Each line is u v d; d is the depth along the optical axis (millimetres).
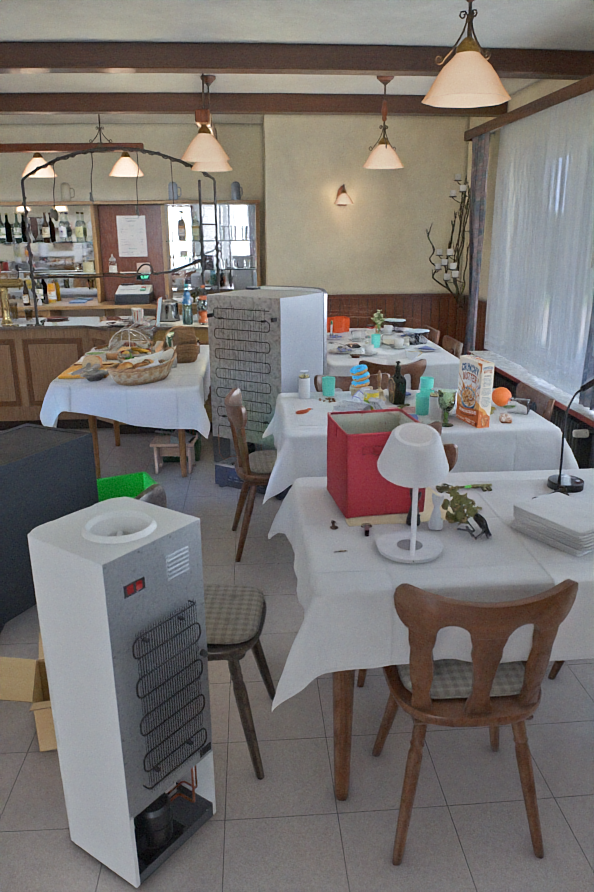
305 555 2063
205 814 2004
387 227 7062
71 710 1754
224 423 4521
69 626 1659
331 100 5687
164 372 4316
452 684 1870
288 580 3440
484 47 4209
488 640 1685
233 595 2338
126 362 4227
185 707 1841
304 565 2117
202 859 1902
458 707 1816
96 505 1852
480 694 1761
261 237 7619
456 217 7084
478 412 3242
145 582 1640
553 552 2012
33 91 5454
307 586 1906
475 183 6090
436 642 1880
